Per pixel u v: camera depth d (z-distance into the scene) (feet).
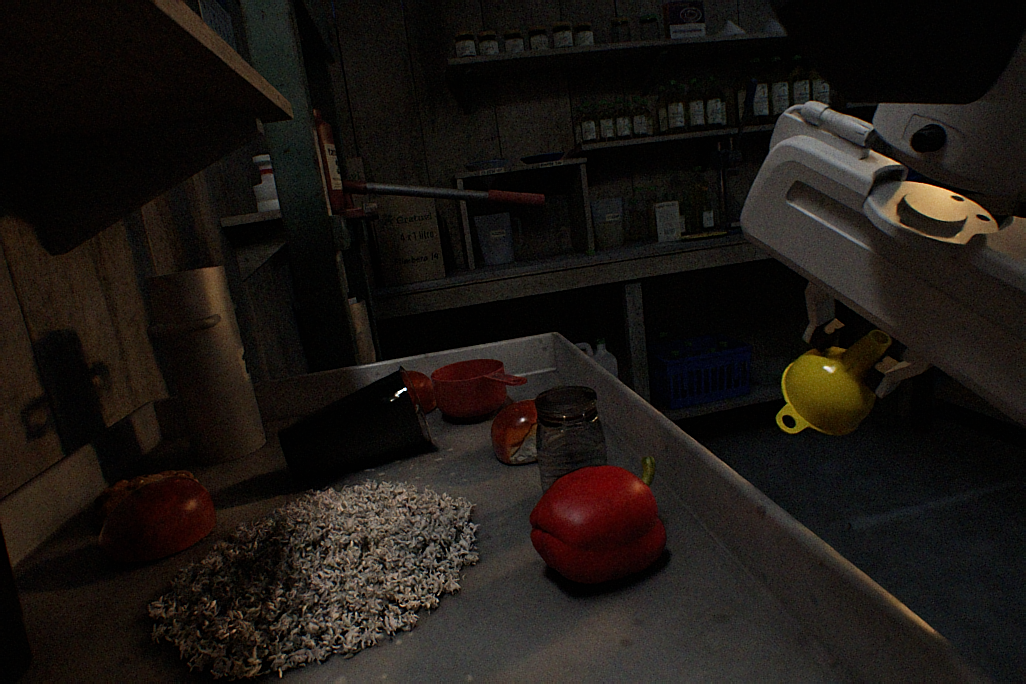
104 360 2.494
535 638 1.113
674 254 6.725
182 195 3.648
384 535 1.420
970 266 0.830
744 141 8.388
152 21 1.256
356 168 6.887
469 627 1.169
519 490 1.731
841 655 0.915
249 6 2.709
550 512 1.185
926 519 5.678
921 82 0.450
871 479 6.590
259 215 4.319
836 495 6.381
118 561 1.606
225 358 2.253
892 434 7.607
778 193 1.105
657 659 1.017
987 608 4.410
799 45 0.520
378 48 7.329
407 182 7.743
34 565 1.637
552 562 1.206
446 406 2.331
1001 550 5.038
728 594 1.155
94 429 2.338
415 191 3.844
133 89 1.717
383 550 1.368
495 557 1.405
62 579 1.541
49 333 2.147
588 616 1.154
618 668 1.009
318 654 1.112
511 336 8.428
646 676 0.982
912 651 0.751
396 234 6.301
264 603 1.319
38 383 2.041
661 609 1.143
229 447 2.289
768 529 1.095
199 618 1.245
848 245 1.013
